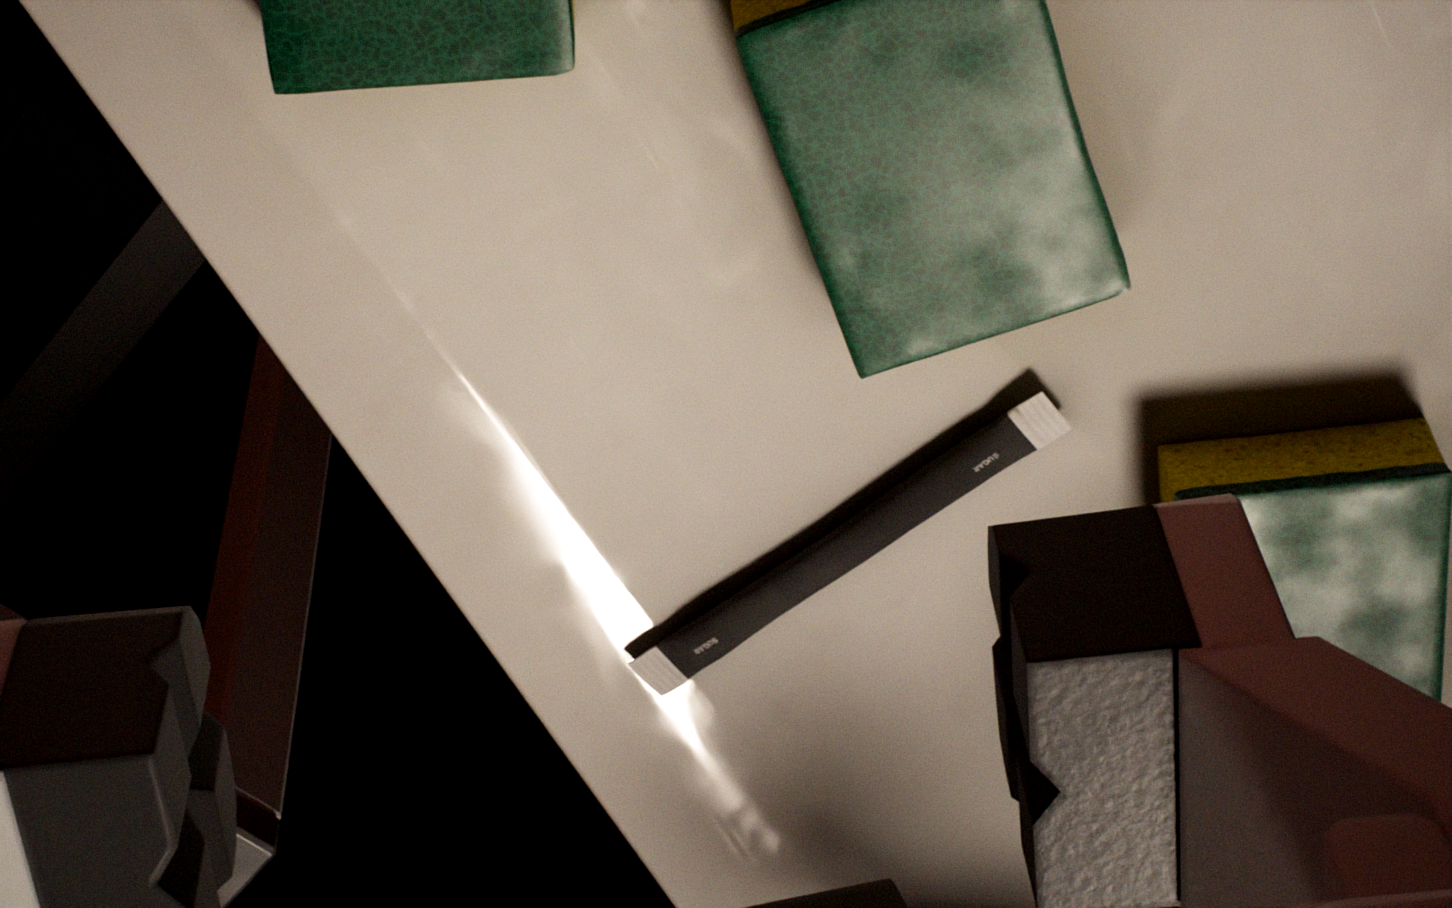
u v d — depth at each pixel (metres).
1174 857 0.161
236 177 0.573
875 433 0.610
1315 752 0.145
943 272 0.564
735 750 0.652
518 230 0.582
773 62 0.540
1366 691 0.147
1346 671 0.149
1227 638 0.153
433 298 0.589
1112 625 0.156
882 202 0.556
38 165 1.178
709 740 0.650
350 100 0.565
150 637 0.164
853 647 0.638
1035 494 0.620
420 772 1.743
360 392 0.599
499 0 0.531
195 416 1.609
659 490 0.615
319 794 1.748
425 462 0.609
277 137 0.569
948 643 0.639
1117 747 0.157
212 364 1.592
